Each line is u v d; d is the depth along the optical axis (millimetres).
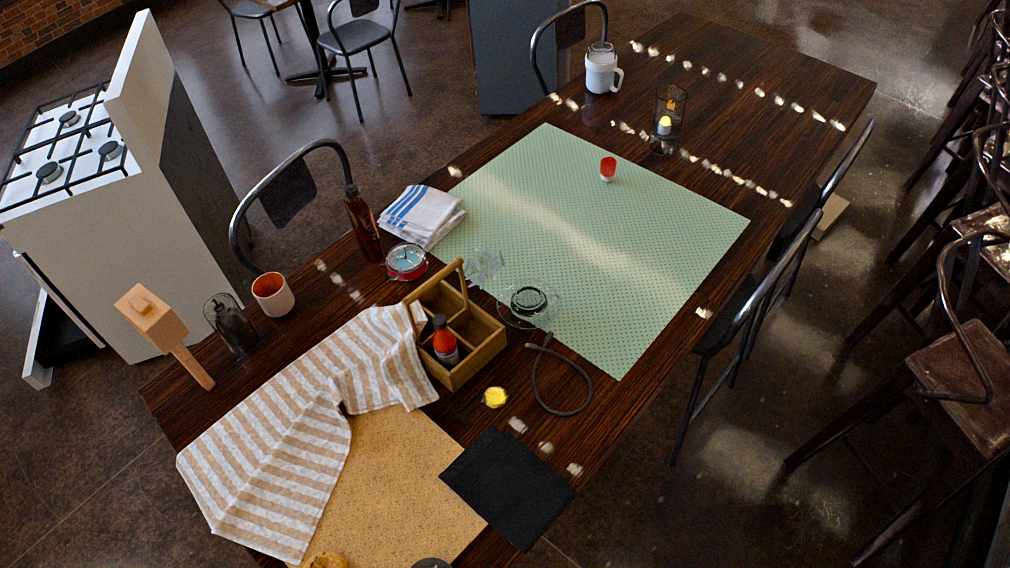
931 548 1657
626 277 1316
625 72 1930
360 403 1114
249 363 1196
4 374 2244
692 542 1752
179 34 4547
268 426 1091
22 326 2433
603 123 1727
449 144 3195
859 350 2196
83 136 1794
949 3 4610
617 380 1141
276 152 3234
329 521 965
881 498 1792
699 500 1843
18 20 4180
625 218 1445
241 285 2329
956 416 1210
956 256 1648
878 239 2601
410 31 4196
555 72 3051
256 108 3582
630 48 2047
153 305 941
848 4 4457
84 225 1716
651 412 2070
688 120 1728
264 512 972
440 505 982
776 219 1428
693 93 1831
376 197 2920
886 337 2229
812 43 3941
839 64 3734
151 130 1703
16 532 1762
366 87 3666
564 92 1852
